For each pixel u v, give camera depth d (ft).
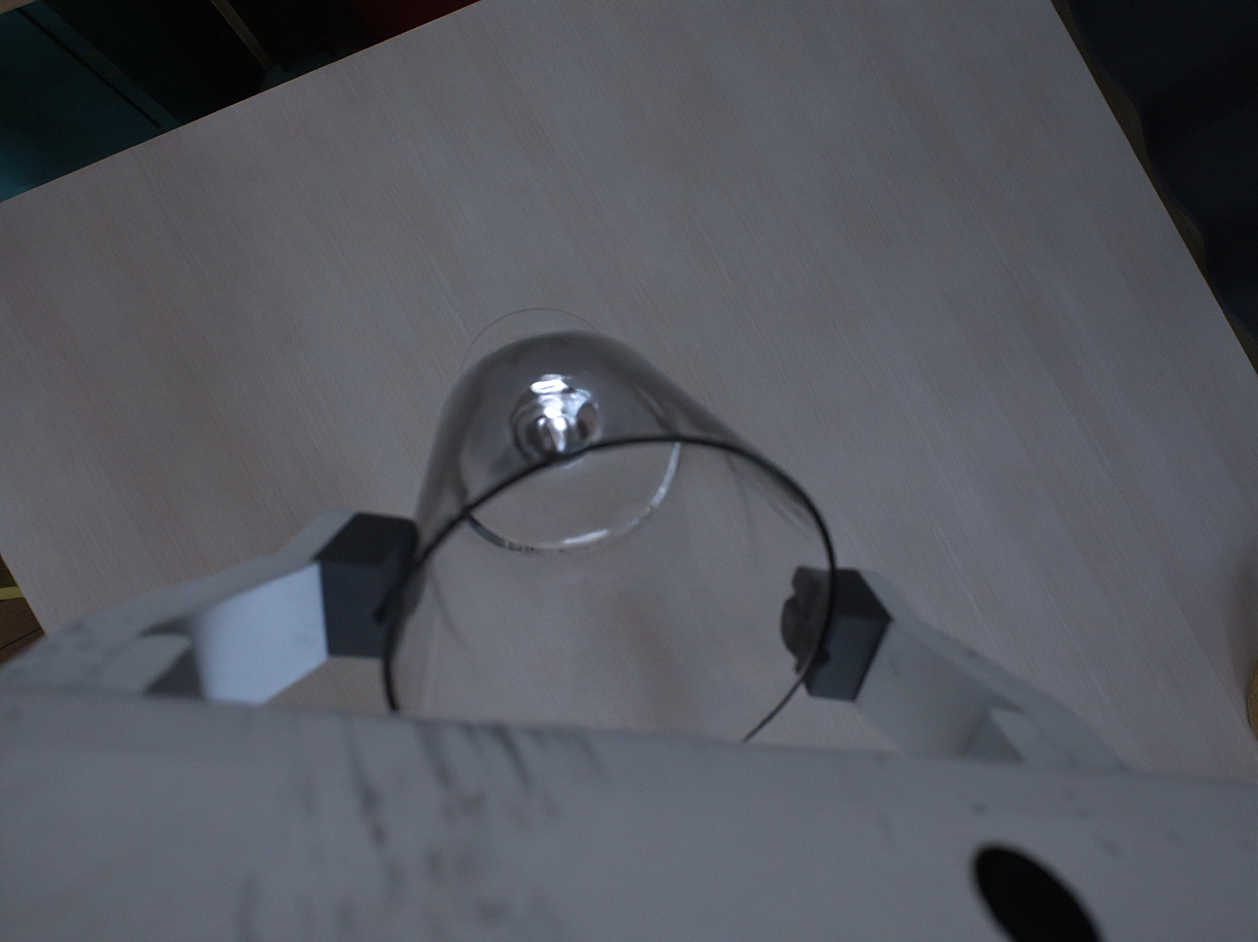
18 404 1.264
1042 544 1.537
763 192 1.502
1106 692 1.533
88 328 1.290
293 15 3.359
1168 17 1.454
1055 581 1.535
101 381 1.287
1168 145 1.592
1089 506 1.560
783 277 1.495
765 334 1.479
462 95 1.423
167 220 1.324
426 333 1.378
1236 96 1.421
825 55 1.547
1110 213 1.623
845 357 1.502
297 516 1.319
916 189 1.555
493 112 1.430
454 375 1.380
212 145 1.345
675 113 1.486
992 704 0.228
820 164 1.526
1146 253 1.629
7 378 1.265
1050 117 1.618
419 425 1.363
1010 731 0.205
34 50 1.501
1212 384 1.629
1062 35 1.639
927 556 1.496
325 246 1.362
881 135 1.552
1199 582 1.586
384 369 1.361
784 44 1.535
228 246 1.336
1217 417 1.624
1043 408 1.561
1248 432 1.634
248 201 1.347
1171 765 1.543
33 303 1.280
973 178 1.578
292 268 1.350
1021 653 1.511
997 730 0.207
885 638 0.269
